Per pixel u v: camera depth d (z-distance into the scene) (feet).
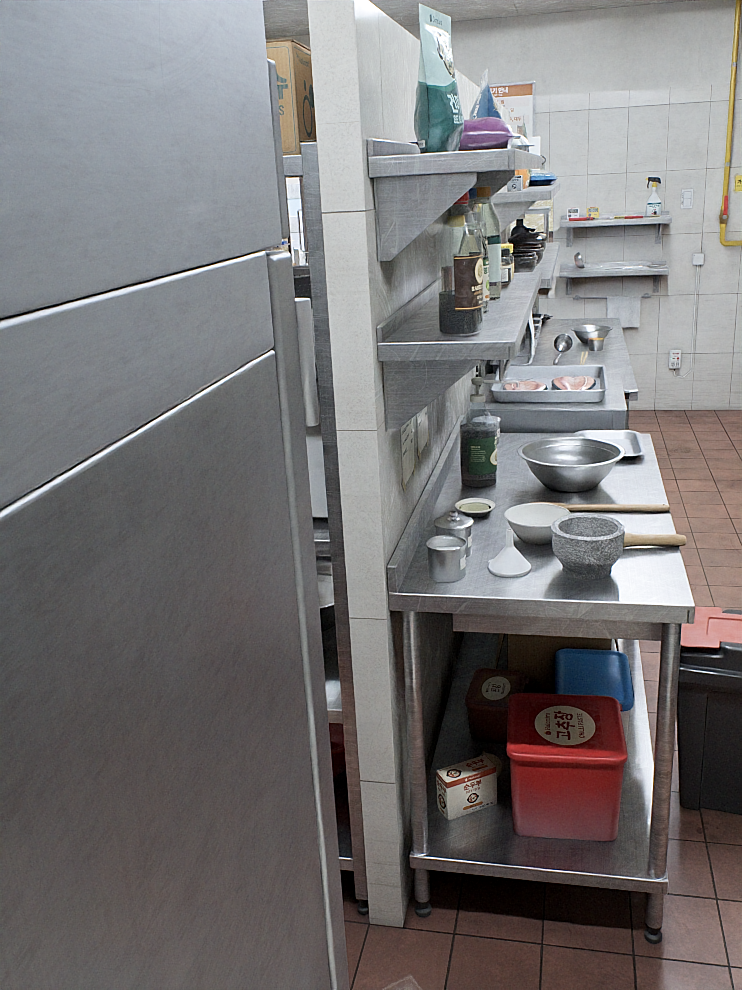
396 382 5.982
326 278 5.524
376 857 6.899
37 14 0.958
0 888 0.926
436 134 5.491
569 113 19.773
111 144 1.115
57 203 1.002
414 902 7.314
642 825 7.158
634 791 7.550
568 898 7.270
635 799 7.455
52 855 1.018
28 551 0.962
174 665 1.323
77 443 1.052
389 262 6.067
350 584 6.177
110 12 1.106
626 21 18.987
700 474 16.909
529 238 13.677
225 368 1.493
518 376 11.315
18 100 0.929
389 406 6.046
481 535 7.115
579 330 14.837
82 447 1.063
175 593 1.321
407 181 5.553
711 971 6.547
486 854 6.942
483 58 19.757
